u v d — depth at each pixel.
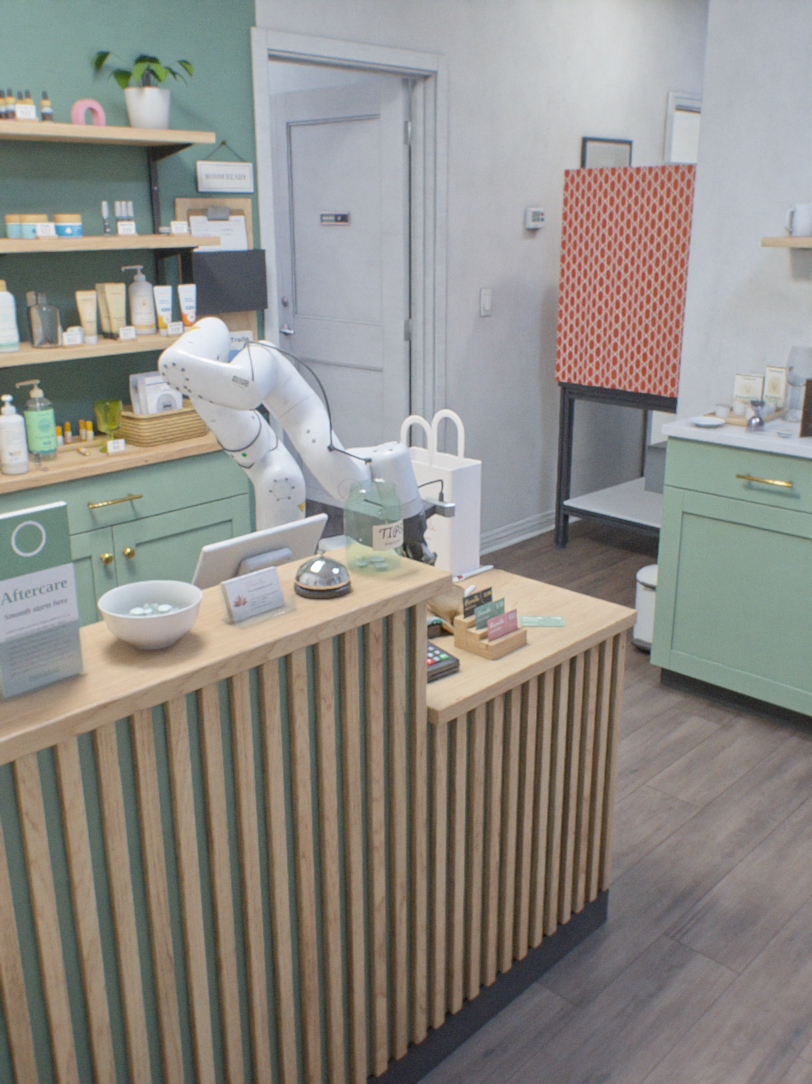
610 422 5.387
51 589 1.178
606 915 2.309
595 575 4.502
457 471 2.172
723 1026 2.014
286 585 1.524
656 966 2.175
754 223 3.338
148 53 3.090
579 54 4.562
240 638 1.336
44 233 2.730
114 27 2.997
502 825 1.923
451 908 1.846
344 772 1.558
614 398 4.458
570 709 2.004
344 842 1.600
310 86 4.591
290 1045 1.587
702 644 3.259
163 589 1.373
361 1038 1.718
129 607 1.358
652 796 2.805
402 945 1.746
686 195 3.975
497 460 4.755
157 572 3.121
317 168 4.441
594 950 2.223
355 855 1.603
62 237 2.820
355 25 3.630
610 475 5.498
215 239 3.098
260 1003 1.516
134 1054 1.357
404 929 1.741
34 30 2.834
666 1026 2.015
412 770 1.679
